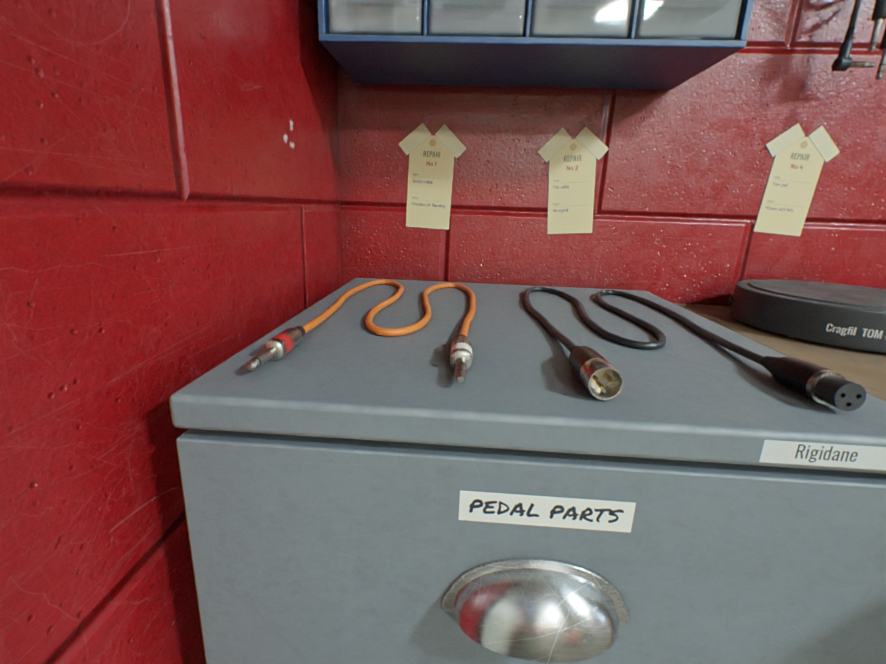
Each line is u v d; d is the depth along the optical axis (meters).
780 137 0.554
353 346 0.315
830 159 0.558
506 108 0.567
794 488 0.217
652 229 0.594
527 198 0.594
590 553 0.234
